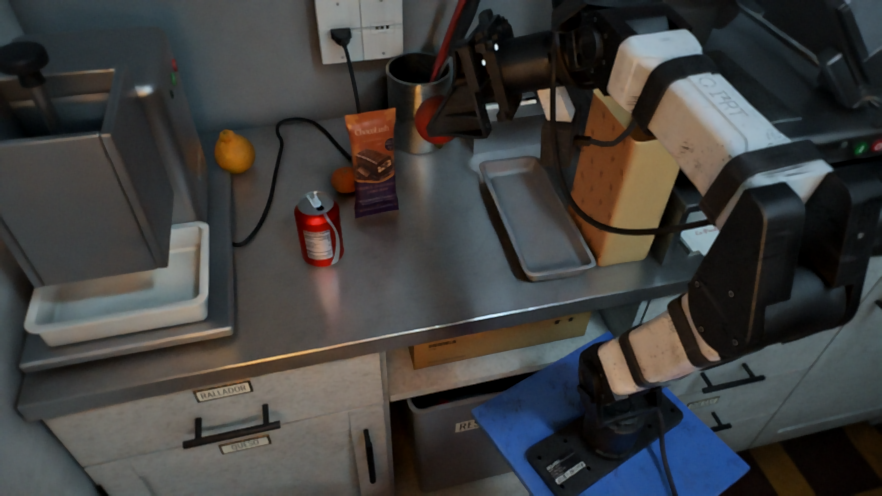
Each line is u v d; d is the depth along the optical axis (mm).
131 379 804
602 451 714
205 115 1180
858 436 1772
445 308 903
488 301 915
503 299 918
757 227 376
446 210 1058
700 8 992
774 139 418
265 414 920
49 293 828
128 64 788
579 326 1099
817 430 1655
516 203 1071
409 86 1069
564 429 743
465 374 1058
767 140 417
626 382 612
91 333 798
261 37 1104
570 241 999
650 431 744
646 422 753
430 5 1143
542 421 761
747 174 394
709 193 427
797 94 959
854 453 1734
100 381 801
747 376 1308
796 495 1643
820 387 1473
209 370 817
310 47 1139
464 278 946
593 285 943
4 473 735
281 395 930
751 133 421
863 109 932
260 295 911
